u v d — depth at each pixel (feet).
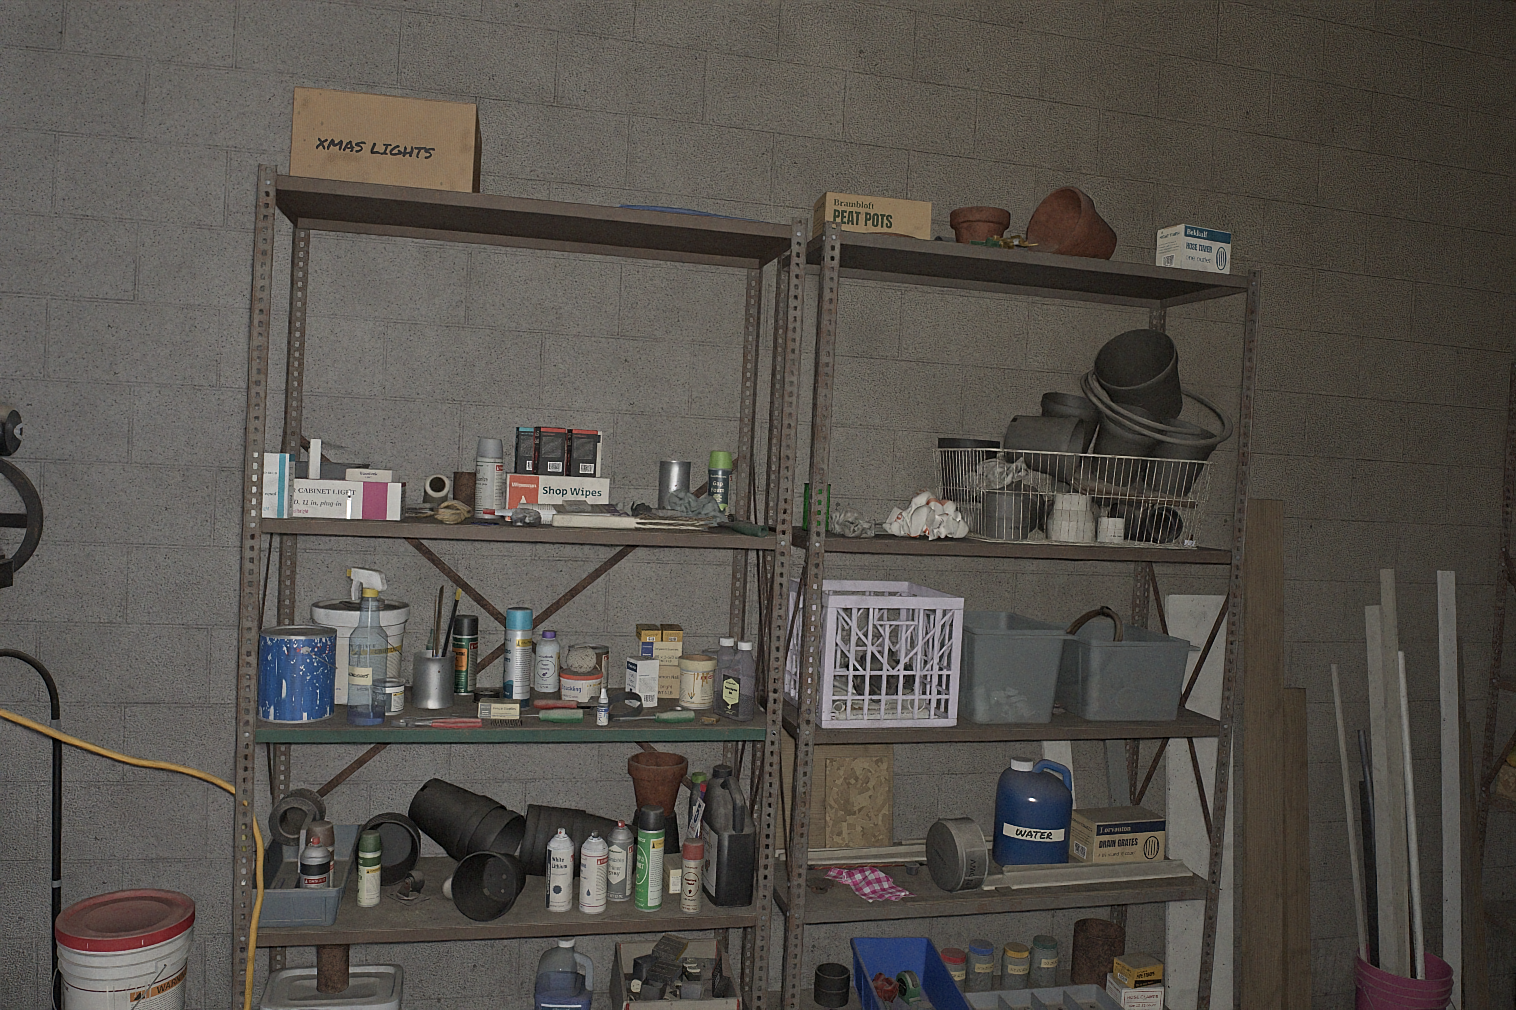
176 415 8.932
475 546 9.552
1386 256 11.700
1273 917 11.077
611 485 9.818
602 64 9.638
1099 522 9.694
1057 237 9.707
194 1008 9.140
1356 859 11.479
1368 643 11.726
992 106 10.531
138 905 8.363
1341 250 11.556
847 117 10.190
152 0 8.746
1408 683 12.003
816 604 8.660
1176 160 11.033
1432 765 12.137
